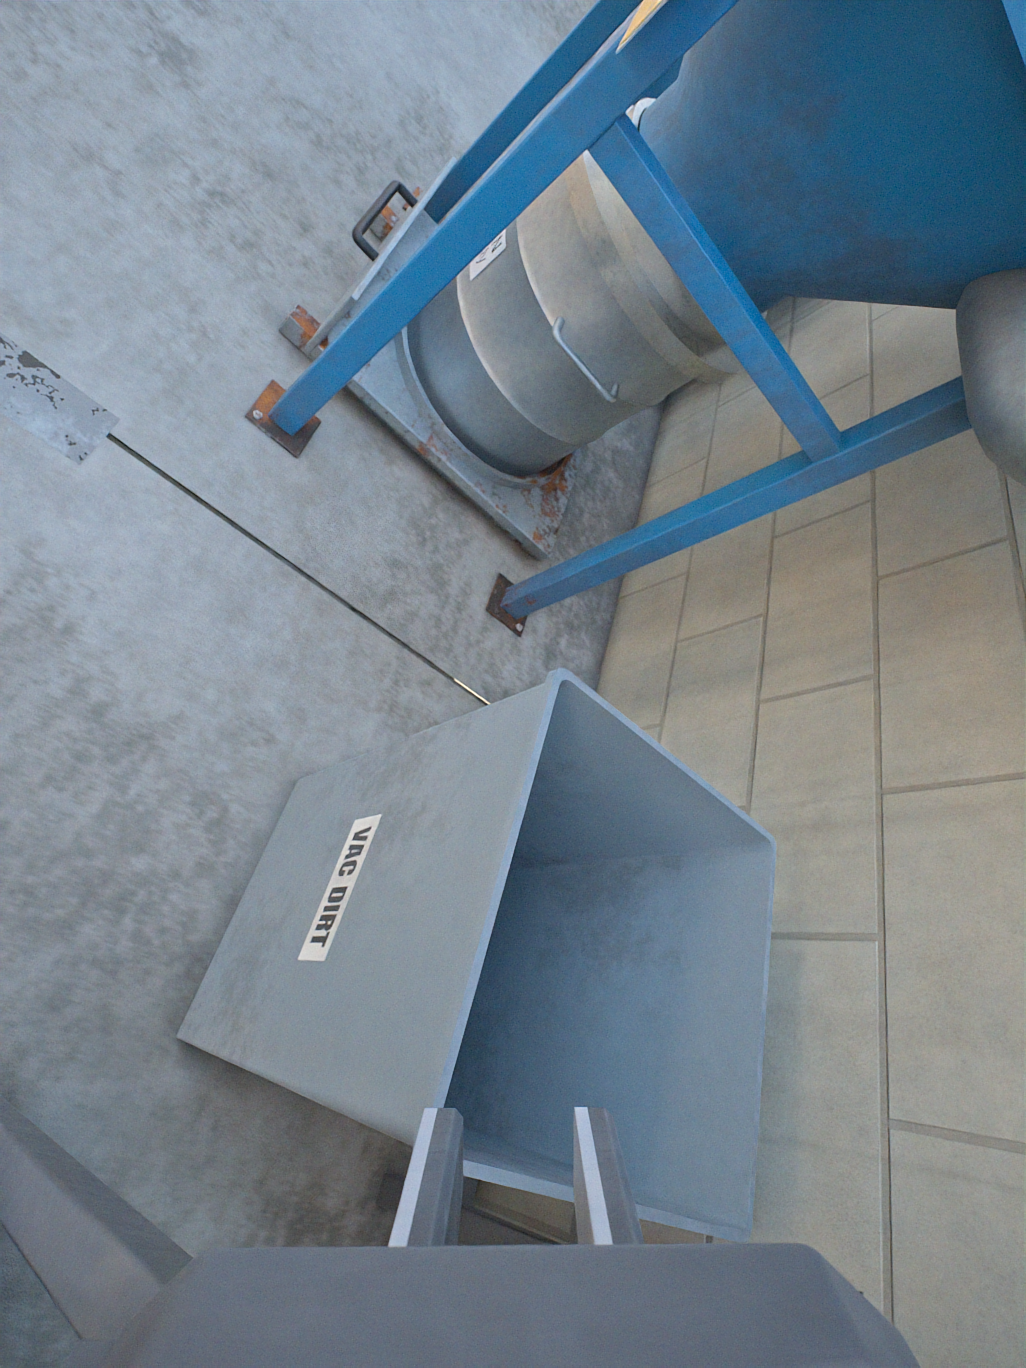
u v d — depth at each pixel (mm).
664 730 1374
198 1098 871
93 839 862
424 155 1649
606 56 683
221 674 1020
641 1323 95
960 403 875
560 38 2299
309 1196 930
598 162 762
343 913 735
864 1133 792
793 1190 809
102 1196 416
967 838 889
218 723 1000
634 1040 859
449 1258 105
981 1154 715
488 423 1311
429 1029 539
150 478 1019
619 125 732
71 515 934
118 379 1022
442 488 1421
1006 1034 755
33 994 786
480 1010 1045
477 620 1398
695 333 1117
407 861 699
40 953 799
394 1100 524
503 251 1158
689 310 1077
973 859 871
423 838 701
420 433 1310
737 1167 710
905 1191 740
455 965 559
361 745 1149
